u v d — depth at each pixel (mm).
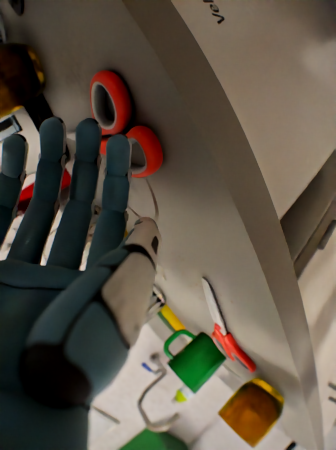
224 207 114
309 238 222
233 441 856
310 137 216
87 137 100
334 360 284
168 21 82
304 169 210
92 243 106
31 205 103
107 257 68
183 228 171
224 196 108
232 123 102
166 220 189
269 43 179
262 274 122
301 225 247
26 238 93
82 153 107
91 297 50
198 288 237
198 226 150
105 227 109
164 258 271
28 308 60
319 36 250
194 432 946
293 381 181
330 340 255
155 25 79
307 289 196
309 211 261
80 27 103
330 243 218
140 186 188
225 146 100
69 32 115
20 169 90
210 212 127
